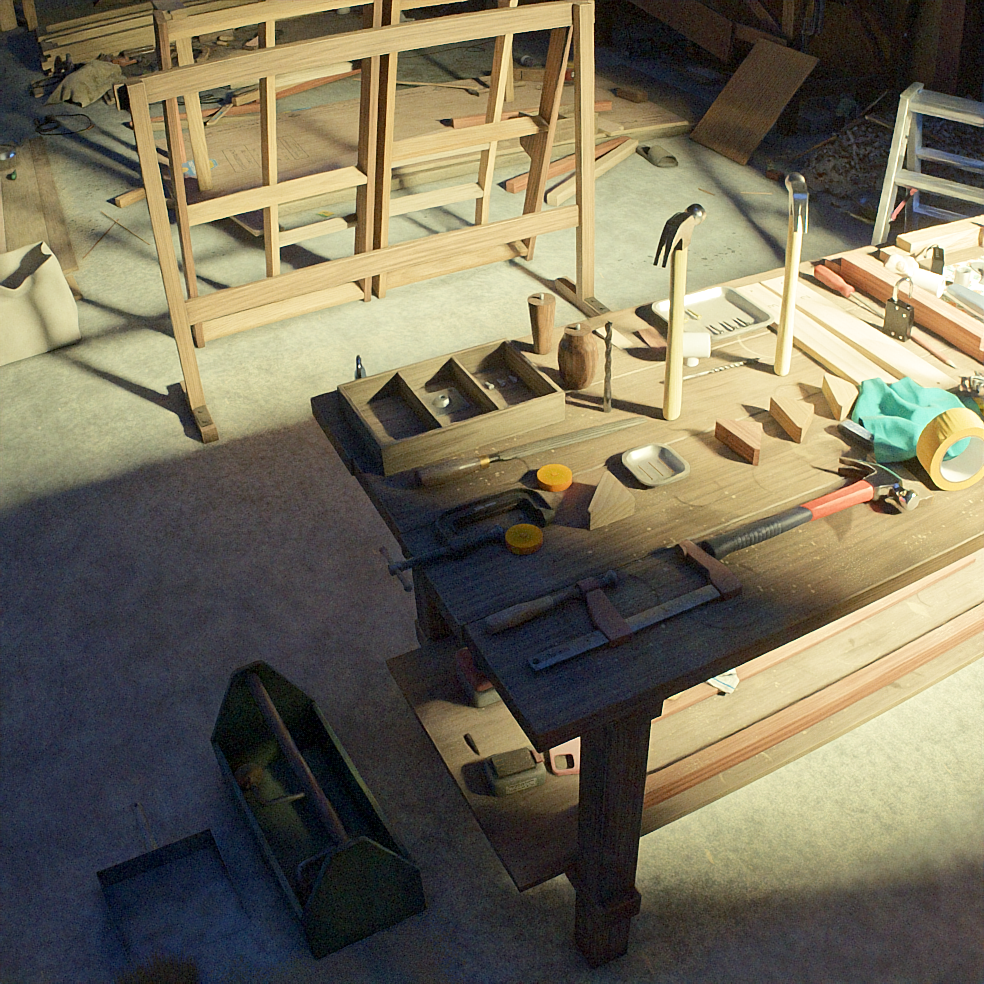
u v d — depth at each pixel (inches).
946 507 56.81
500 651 50.00
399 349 132.96
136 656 91.79
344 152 187.09
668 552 55.06
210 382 129.04
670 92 212.54
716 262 149.62
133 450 117.99
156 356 135.24
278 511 107.79
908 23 192.51
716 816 76.01
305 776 67.94
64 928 69.38
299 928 68.54
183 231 119.96
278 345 135.50
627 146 185.42
